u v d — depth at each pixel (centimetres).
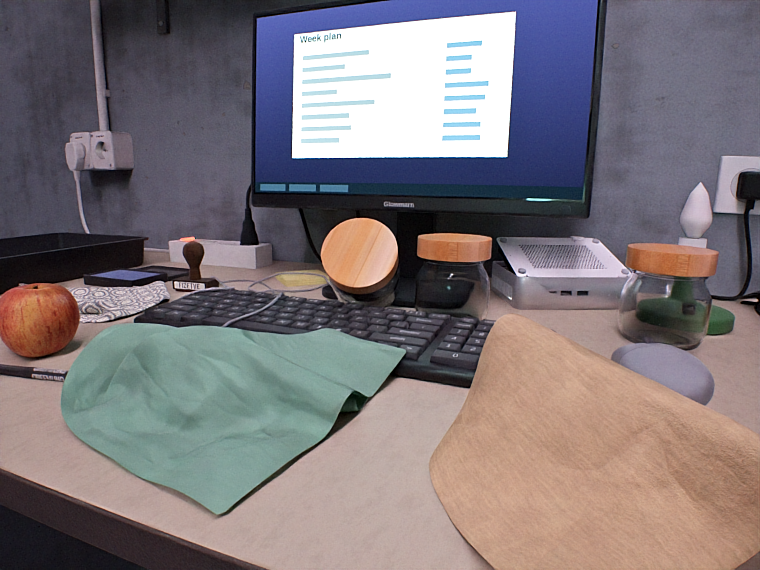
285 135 70.7
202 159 100.5
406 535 21.9
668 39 67.4
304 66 68.2
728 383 39.1
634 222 74.1
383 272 50.9
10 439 28.9
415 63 62.5
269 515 23.1
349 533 22.0
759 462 17.5
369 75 65.0
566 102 56.8
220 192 100.5
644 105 70.3
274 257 99.0
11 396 34.8
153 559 22.1
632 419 21.4
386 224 88.8
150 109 102.8
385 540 21.5
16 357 42.7
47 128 115.4
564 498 21.8
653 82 69.3
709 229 70.6
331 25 65.9
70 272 75.9
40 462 26.7
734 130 66.8
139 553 22.4
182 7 94.9
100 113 105.2
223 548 20.8
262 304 54.1
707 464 18.9
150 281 72.7
